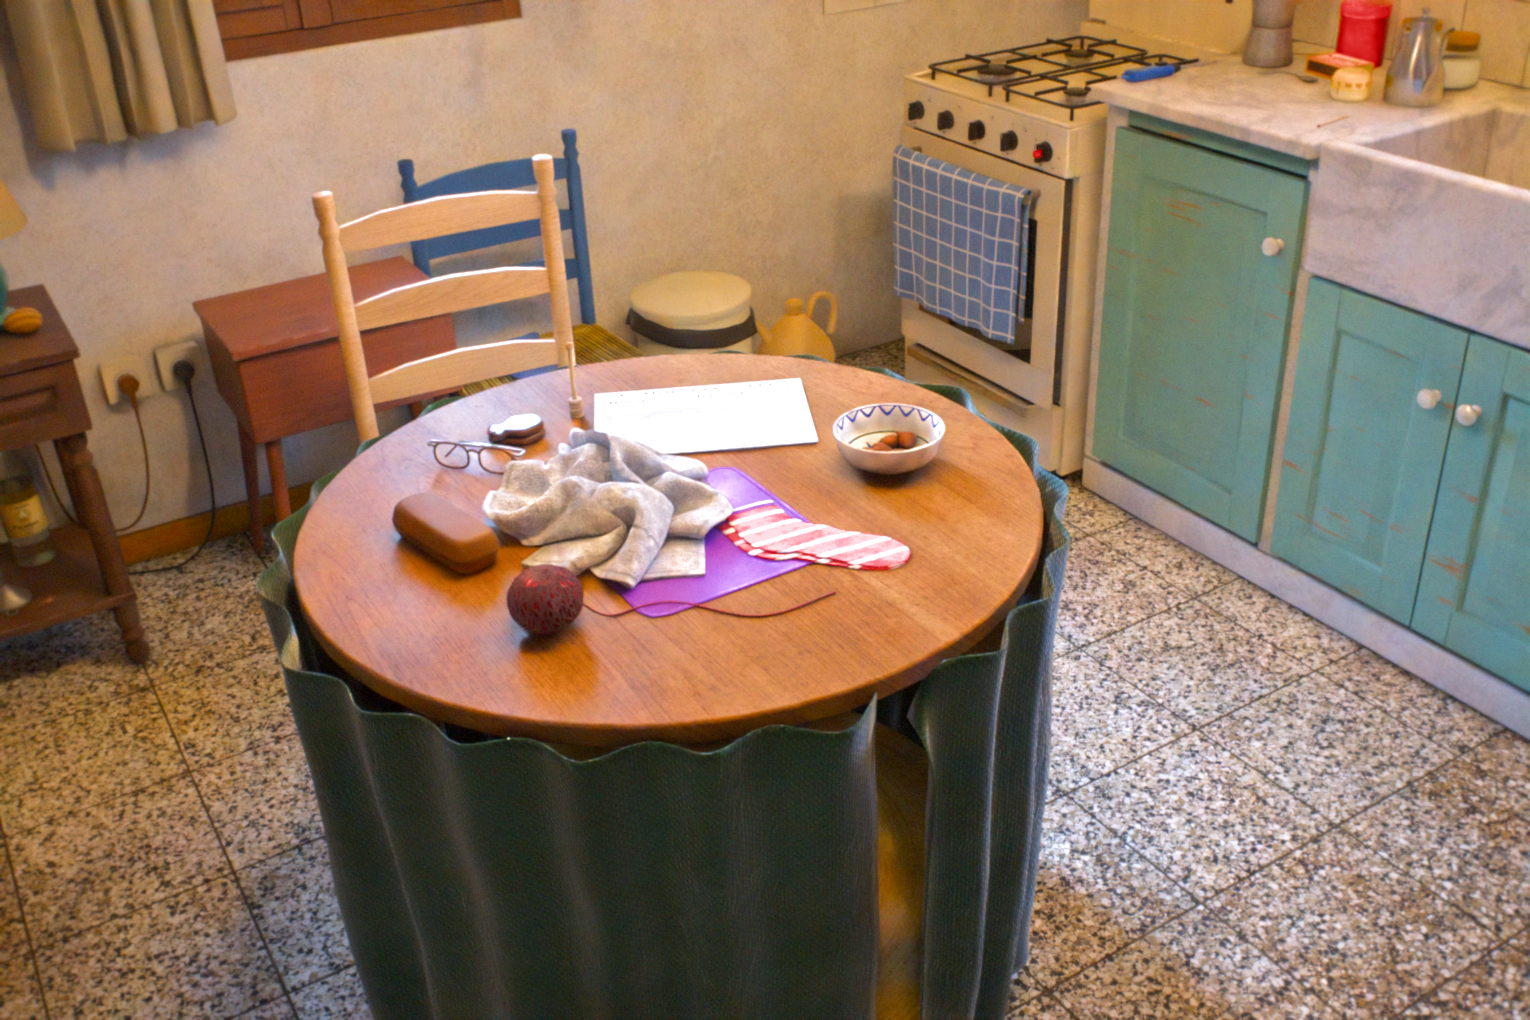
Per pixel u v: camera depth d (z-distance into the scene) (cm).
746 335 351.4
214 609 308.7
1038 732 187.4
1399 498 261.6
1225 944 217.9
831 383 214.0
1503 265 231.3
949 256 331.9
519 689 151.6
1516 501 241.7
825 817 152.8
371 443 207.4
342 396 292.4
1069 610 296.5
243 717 275.5
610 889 153.3
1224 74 297.8
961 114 325.6
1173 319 296.8
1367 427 263.3
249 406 283.0
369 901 175.7
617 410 207.5
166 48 279.1
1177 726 263.0
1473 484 247.6
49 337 263.4
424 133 322.9
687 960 162.6
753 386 213.0
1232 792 247.1
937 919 175.1
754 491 186.2
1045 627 167.2
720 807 147.8
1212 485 301.3
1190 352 295.4
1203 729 261.9
